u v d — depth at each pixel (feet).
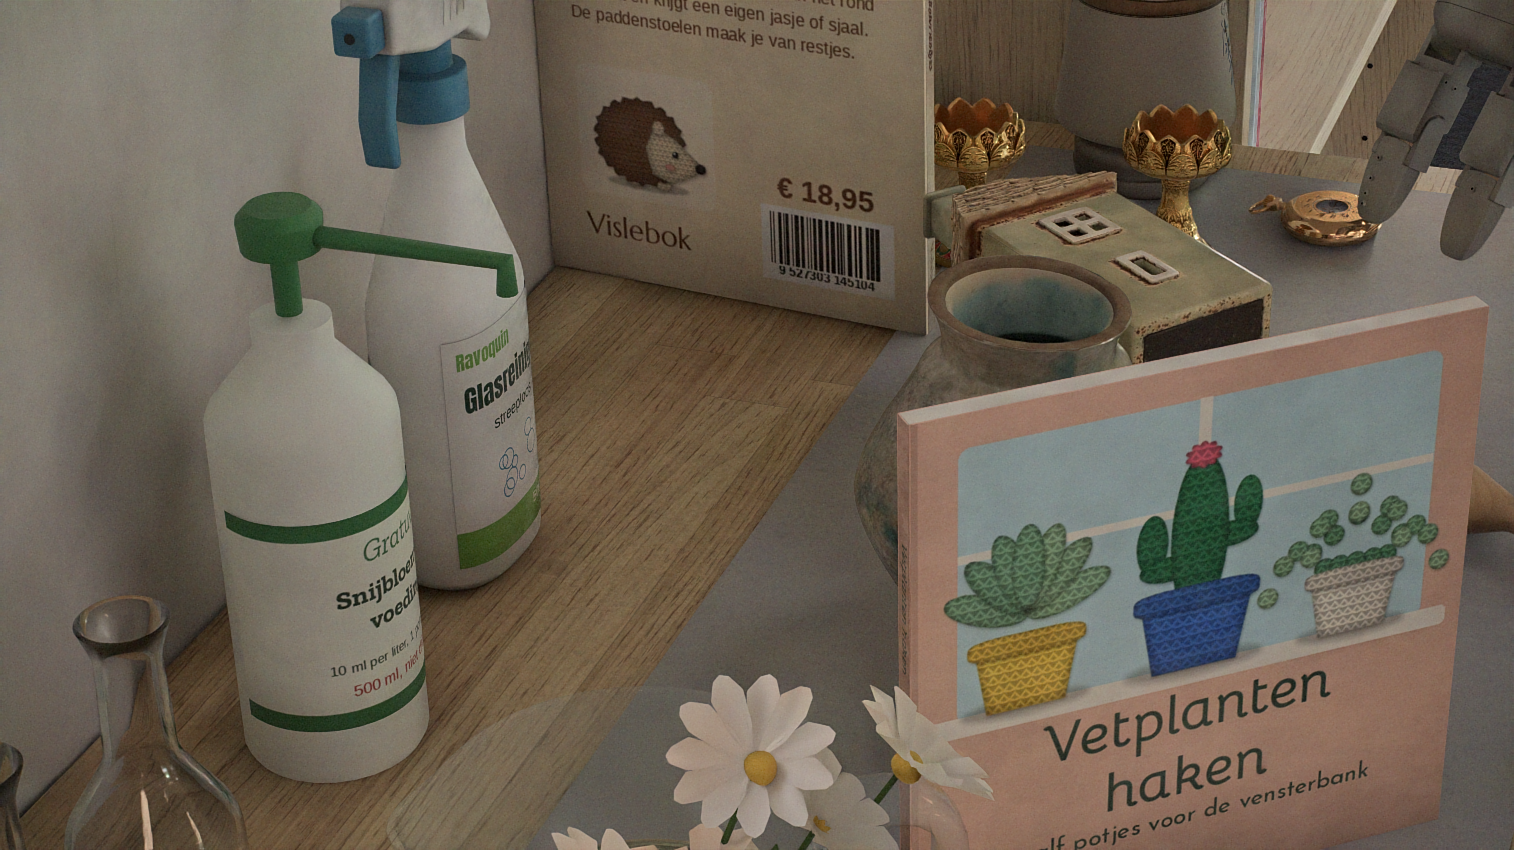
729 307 4.876
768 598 4.073
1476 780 3.657
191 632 4.050
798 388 4.621
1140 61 5.029
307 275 4.218
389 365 3.950
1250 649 3.361
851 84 4.605
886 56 4.554
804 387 4.623
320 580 3.583
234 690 3.923
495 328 3.969
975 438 3.096
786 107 4.679
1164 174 4.807
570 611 4.070
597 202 4.933
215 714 3.874
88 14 3.591
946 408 3.087
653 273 4.946
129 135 3.718
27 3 3.467
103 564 3.808
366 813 3.673
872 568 4.134
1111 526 3.211
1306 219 4.996
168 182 3.823
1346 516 3.322
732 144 4.757
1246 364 3.177
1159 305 4.073
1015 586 3.202
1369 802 3.535
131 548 3.868
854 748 3.754
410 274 3.900
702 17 4.676
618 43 4.771
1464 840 3.551
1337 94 6.614
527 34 4.812
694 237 4.874
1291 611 3.357
